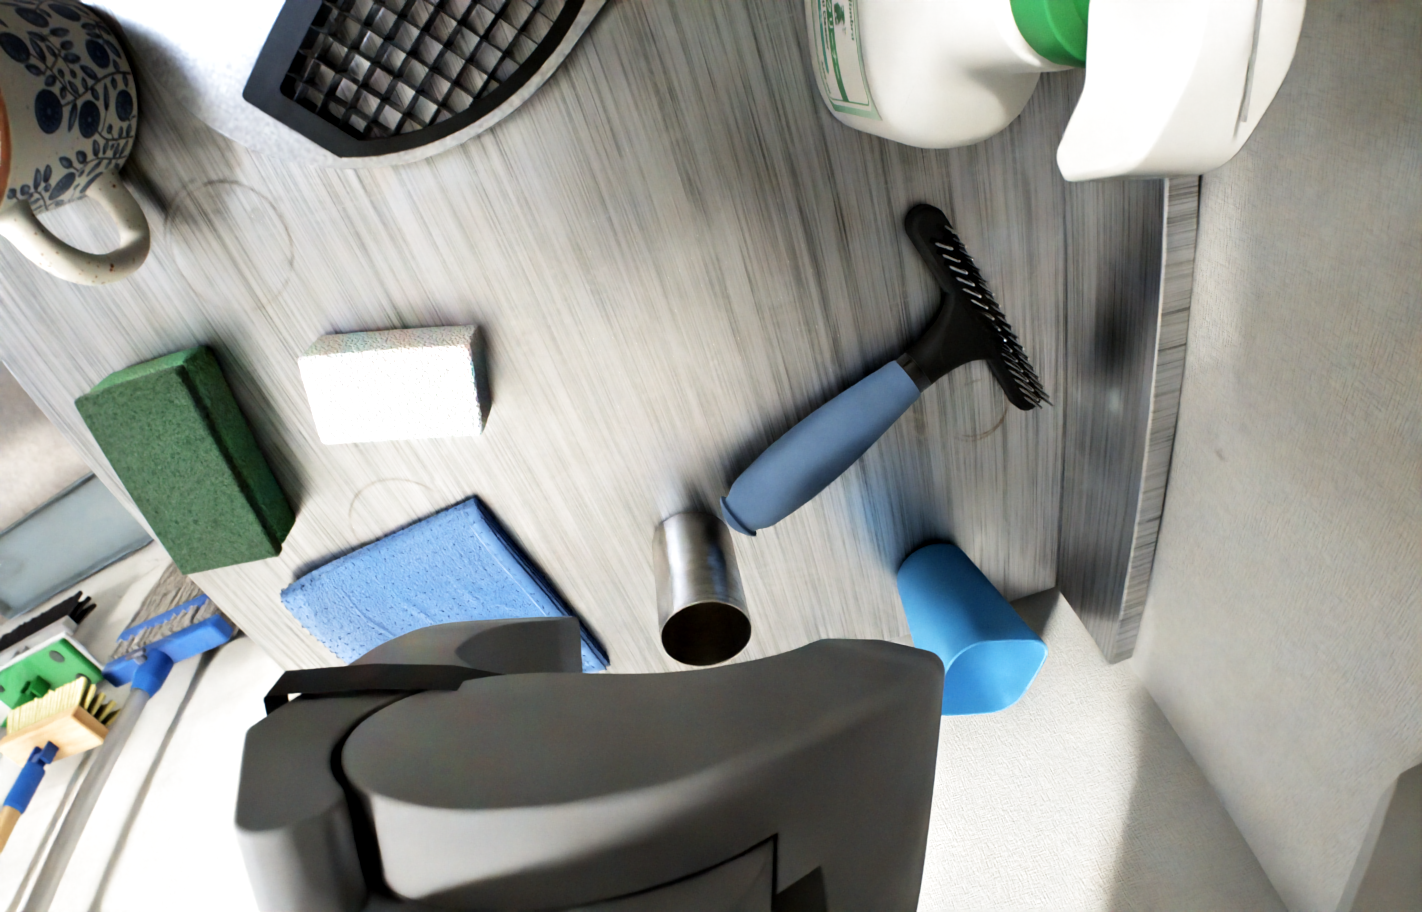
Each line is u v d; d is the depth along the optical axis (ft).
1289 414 0.713
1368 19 0.390
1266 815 0.979
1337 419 0.636
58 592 3.959
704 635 1.228
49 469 3.475
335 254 0.850
